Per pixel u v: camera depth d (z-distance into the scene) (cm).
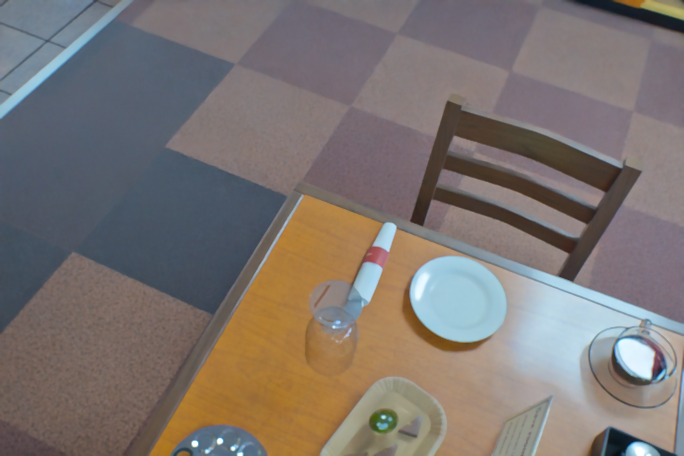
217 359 99.3
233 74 247.9
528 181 129.8
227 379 97.5
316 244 113.2
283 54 256.7
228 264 197.0
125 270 193.4
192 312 186.6
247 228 205.4
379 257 109.1
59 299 186.3
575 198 127.7
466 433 95.0
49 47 250.1
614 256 208.3
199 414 94.1
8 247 195.6
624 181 118.8
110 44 253.4
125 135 225.6
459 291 108.3
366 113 240.0
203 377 97.4
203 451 90.8
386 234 112.7
